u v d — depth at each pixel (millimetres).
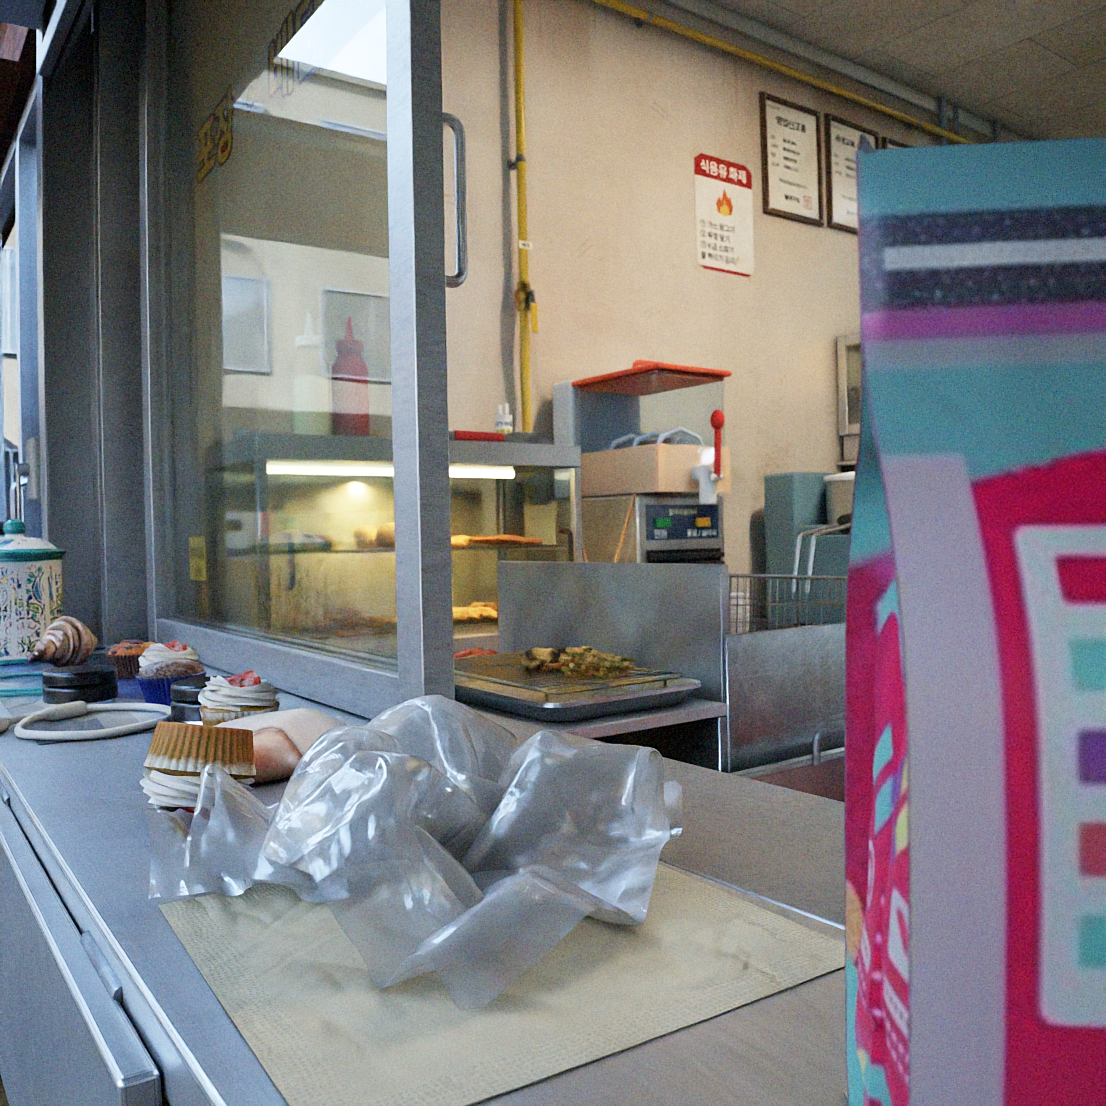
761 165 2614
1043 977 178
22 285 2757
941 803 183
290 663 1037
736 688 988
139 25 1523
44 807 604
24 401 2764
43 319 1524
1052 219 219
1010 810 180
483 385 2110
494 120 2123
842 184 2803
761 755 1010
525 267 2116
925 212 224
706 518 2014
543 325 2200
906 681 187
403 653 820
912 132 3015
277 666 1069
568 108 2239
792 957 371
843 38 2683
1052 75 2902
